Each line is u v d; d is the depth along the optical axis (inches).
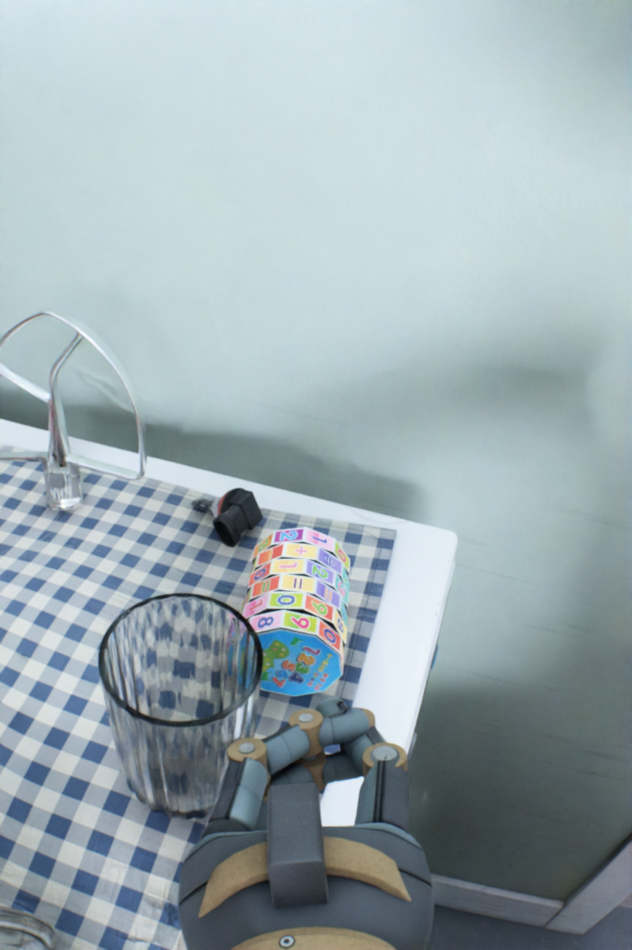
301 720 10.08
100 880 10.68
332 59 17.36
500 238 19.06
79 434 28.79
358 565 17.89
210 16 17.40
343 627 14.21
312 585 14.04
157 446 27.78
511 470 23.42
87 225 22.82
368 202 19.64
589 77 15.55
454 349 21.55
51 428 17.57
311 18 16.76
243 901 6.34
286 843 6.24
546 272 19.19
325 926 5.94
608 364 20.16
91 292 24.42
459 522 25.35
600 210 17.62
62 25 18.51
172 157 20.49
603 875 36.21
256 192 20.45
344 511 19.82
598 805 33.08
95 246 23.23
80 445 21.60
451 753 33.77
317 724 9.98
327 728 10.03
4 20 18.75
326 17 16.64
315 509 19.81
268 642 13.32
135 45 18.47
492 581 26.47
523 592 26.31
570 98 16.07
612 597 25.12
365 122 18.23
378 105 17.83
